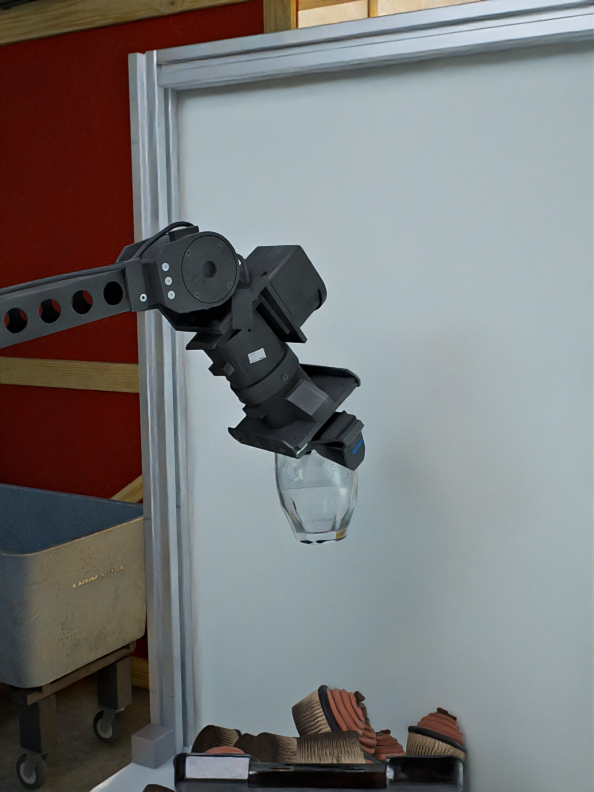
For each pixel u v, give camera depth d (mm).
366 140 1042
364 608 1110
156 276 761
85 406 3297
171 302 767
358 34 991
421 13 954
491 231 986
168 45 2950
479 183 987
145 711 3140
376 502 1086
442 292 1020
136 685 3285
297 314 856
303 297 854
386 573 1091
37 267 3338
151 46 2983
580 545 979
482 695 1051
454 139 994
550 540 994
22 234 3356
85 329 3256
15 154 3330
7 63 3301
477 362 1010
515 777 1043
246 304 812
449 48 946
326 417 838
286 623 1165
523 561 1010
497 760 1051
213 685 1230
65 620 2580
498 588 1027
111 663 2848
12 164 3343
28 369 3377
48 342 3352
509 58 957
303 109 1074
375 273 1055
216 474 1190
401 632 1090
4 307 694
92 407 3281
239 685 1210
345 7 7645
